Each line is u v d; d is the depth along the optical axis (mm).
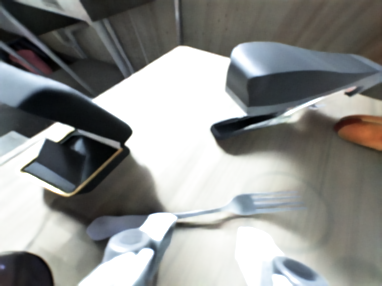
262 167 120
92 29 970
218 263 86
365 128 117
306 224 99
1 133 1057
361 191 114
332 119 153
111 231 89
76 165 85
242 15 563
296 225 99
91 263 82
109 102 148
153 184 108
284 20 526
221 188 109
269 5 505
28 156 114
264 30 579
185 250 88
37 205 96
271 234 95
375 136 115
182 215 92
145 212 98
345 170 122
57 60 715
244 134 136
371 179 119
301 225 99
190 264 85
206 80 175
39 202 97
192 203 102
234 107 154
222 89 168
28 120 1128
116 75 1156
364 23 454
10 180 104
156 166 115
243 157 124
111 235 88
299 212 103
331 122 150
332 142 137
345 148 134
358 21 455
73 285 77
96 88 1066
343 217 103
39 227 90
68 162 87
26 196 99
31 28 624
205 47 754
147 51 952
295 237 95
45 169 93
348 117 131
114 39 896
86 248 86
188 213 93
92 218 94
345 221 102
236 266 86
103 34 413
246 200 103
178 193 105
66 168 88
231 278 83
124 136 96
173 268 84
